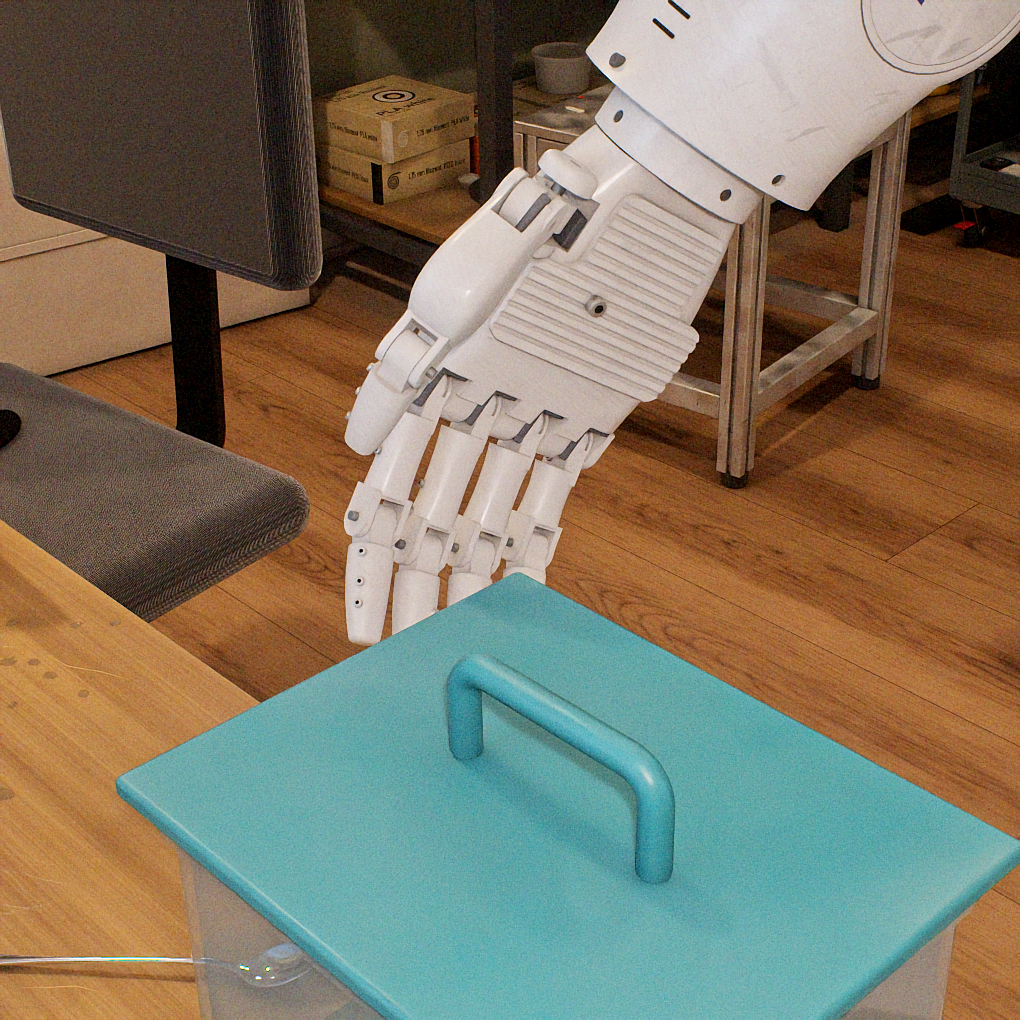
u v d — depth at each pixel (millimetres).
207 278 1630
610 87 2601
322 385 2806
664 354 528
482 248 454
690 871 370
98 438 1598
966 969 1653
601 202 488
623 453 2584
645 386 534
